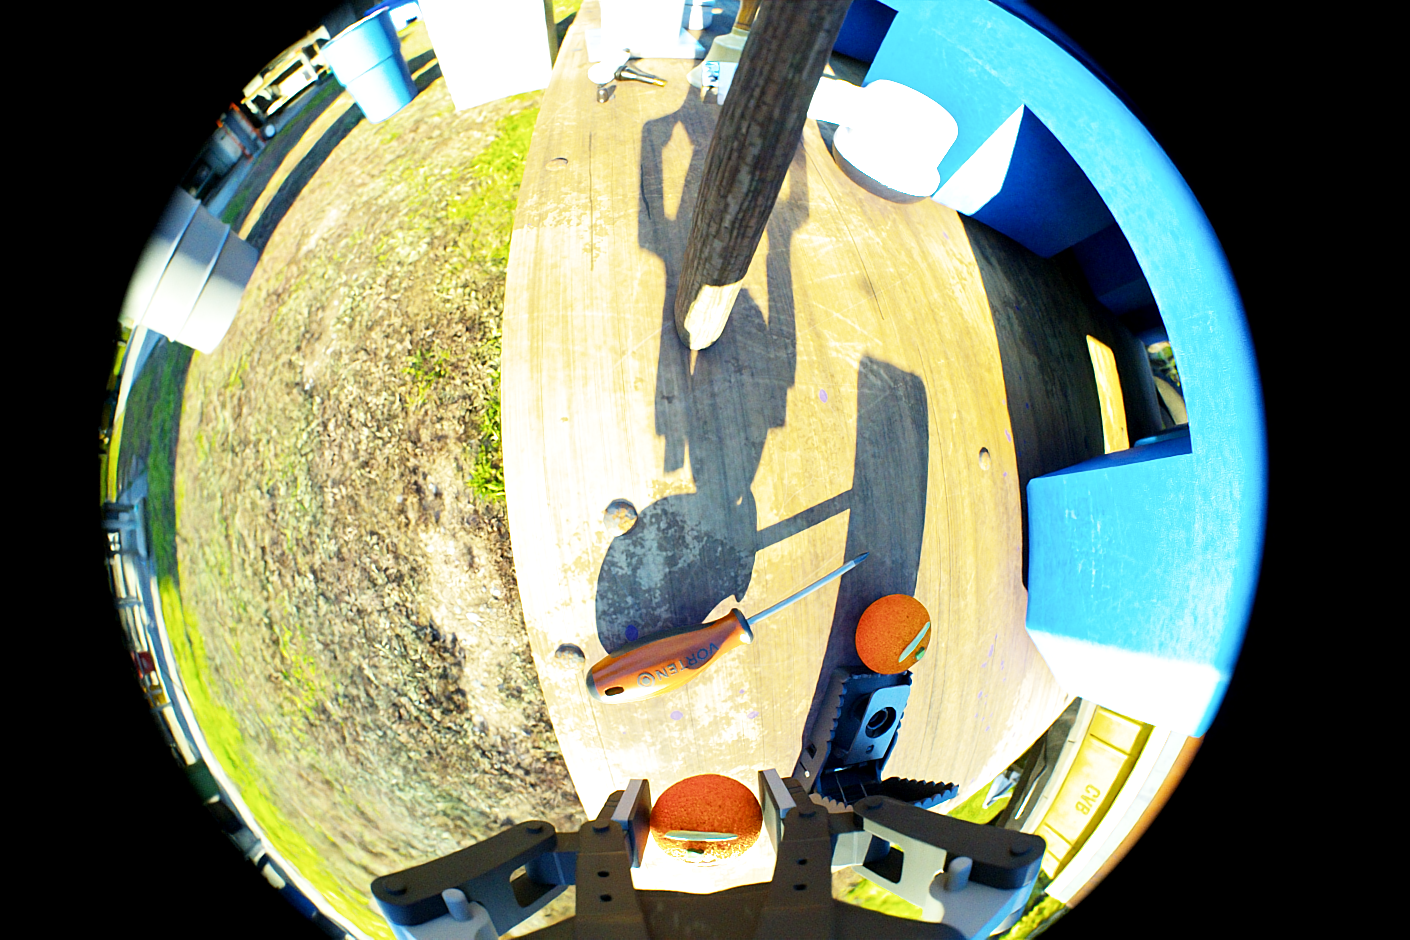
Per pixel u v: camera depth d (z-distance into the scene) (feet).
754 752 0.498
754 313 0.562
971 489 0.593
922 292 0.623
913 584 0.557
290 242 2.054
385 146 2.315
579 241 0.539
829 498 0.549
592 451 0.513
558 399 0.513
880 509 0.559
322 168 2.124
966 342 0.629
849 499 0.553
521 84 2.452
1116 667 0.258
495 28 1.336
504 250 2.384
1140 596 0.227
